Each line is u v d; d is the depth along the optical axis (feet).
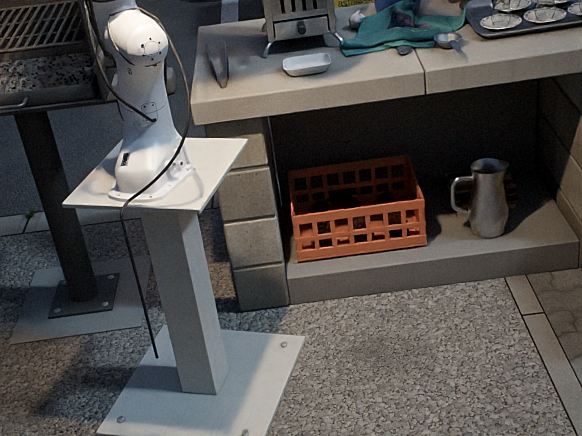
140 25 6.130
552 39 7.922
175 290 7.439
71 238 9.072
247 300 8.943
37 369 8.667
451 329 8.422
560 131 9.025
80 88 7.748
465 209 9.537
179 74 14.842
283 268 8.788
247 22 9.340
